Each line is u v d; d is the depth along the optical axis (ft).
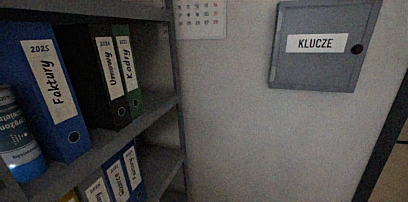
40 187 1.212
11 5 0.956
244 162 3.365
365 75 2.265
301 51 2.142
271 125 2.911
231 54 2.659
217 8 2.459
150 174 2.992
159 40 2.915
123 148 2.019
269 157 3.159
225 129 3.204
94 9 1.413
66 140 1.384
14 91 1.237
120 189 2.007
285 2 2.003
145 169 3.106
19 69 1.122
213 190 3.912
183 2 2.561
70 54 1.634
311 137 2.789
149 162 3.272
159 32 2.846
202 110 3.193
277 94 2.687
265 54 2.519
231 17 2.464
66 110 1.363
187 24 2.665
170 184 4.273
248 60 2.620
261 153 3.176
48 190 1.216
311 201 3.257
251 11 2.364
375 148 2.546
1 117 1.083
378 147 2.529
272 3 2.261
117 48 1.778
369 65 2.212
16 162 1.188
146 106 2.506
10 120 1.119
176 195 4.061
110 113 1.772
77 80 1.738
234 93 2.886
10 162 1.174
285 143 2.961
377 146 2.528
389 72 2.180
